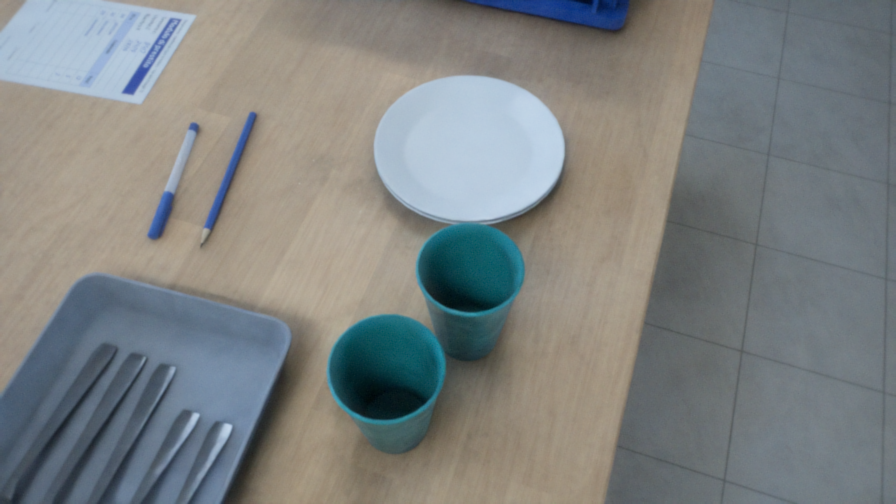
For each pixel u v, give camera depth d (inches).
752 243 69.73
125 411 23.45
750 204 72.24
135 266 26.61
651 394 61.45
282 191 28.48
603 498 22.20
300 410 23.64
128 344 24.74
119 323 25.17
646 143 29.83
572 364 24.53
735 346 63.86
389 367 22.70
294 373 24.34
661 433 59.62
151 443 22.89
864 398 61.27
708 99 80.00
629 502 56.64
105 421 23.27
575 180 28.79
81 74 31.93
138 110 30.80
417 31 33.49
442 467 22.65
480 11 34.25
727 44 84.77
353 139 29.94
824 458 58.52
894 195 72.86
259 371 24.21
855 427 59.91
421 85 30.27
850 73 82.20
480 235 22.57
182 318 24.90
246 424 23.22
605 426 23.36
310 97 31.22
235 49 32.83
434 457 22.81
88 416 23.36
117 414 23.40
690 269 68.14
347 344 20.59
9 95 31.27
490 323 21.69
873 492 57.07
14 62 32.33
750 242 69.79
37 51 32.71
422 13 34.17
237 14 34.12
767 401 61.12
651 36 33.32
